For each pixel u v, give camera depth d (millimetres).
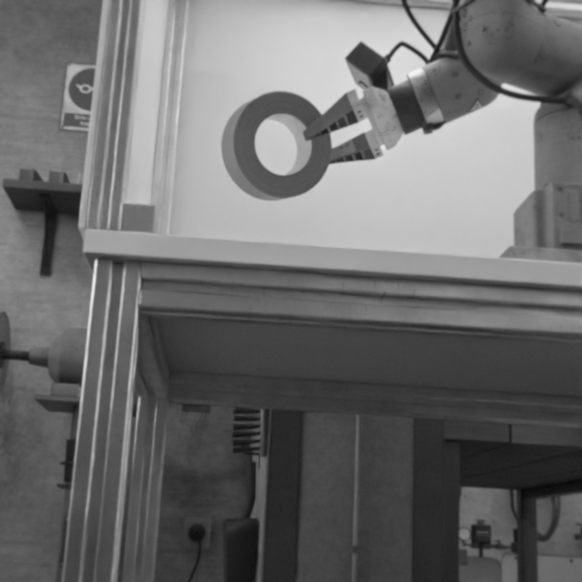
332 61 1533
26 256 2490
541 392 1352
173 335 1109
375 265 819
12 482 2343
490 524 4888
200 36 1530
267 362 1241
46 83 2617
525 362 1153
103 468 780
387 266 819
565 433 1826
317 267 815
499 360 1149
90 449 774
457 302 835
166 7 1475
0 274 2472
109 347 805
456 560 1764
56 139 2578
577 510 4941
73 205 2462
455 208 1482
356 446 1616
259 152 1485
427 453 1631
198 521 2305
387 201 1478
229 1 1549
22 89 2608
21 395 2398
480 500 4915
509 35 929
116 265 824
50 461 2363
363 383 1352
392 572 1580
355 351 1143
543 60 948
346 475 1614
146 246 810
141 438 1312
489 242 1472
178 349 1188
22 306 2456
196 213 1453
